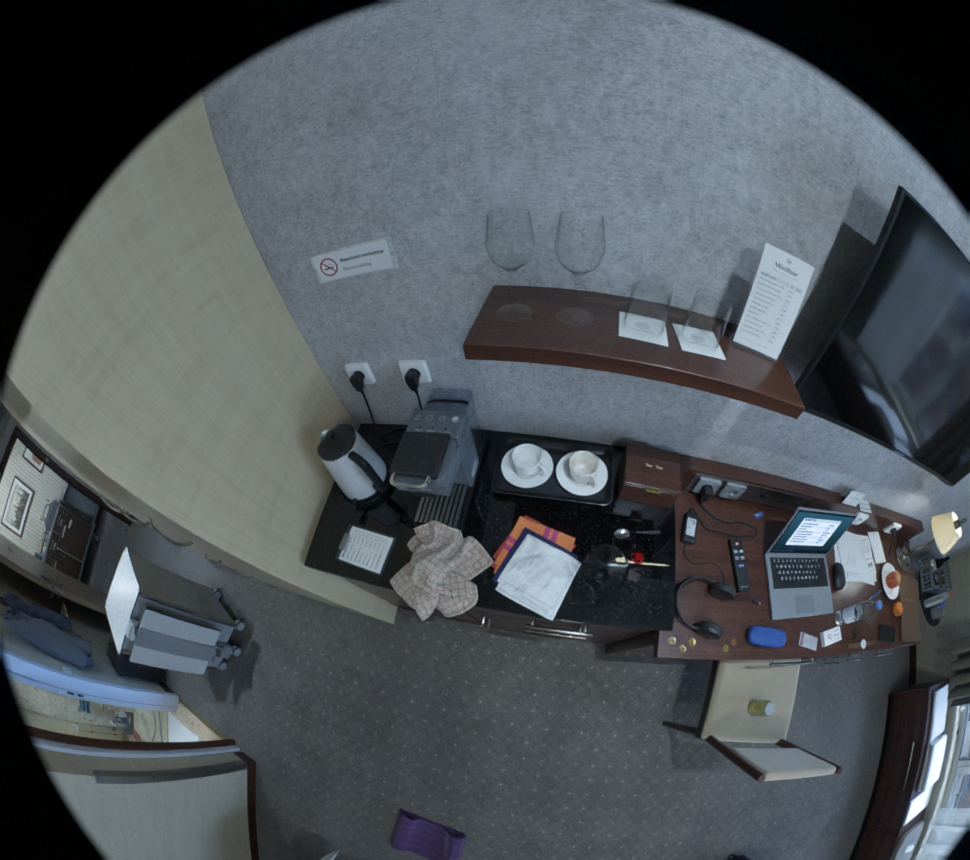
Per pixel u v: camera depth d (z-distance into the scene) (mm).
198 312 353
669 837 1083
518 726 1410
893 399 384
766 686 1001
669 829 1106
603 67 126
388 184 351
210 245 292
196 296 329
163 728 1168
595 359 470
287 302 593
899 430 438
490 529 895
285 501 795
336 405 954
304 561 908
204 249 283
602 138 258
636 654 1532
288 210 355
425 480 658
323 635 1595
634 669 1501
